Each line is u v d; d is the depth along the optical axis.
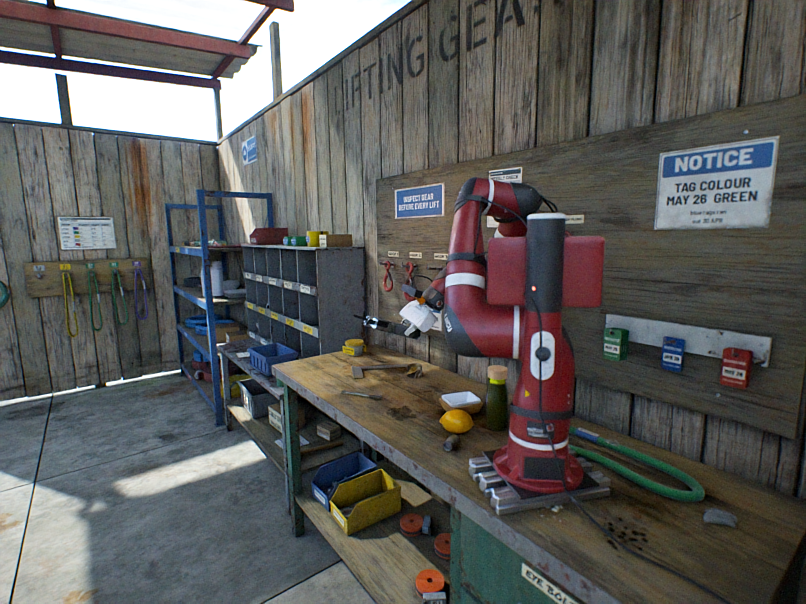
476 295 1.067
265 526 2.180
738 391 1.019
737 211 0.984
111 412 3.623
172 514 2.283
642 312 1.179
